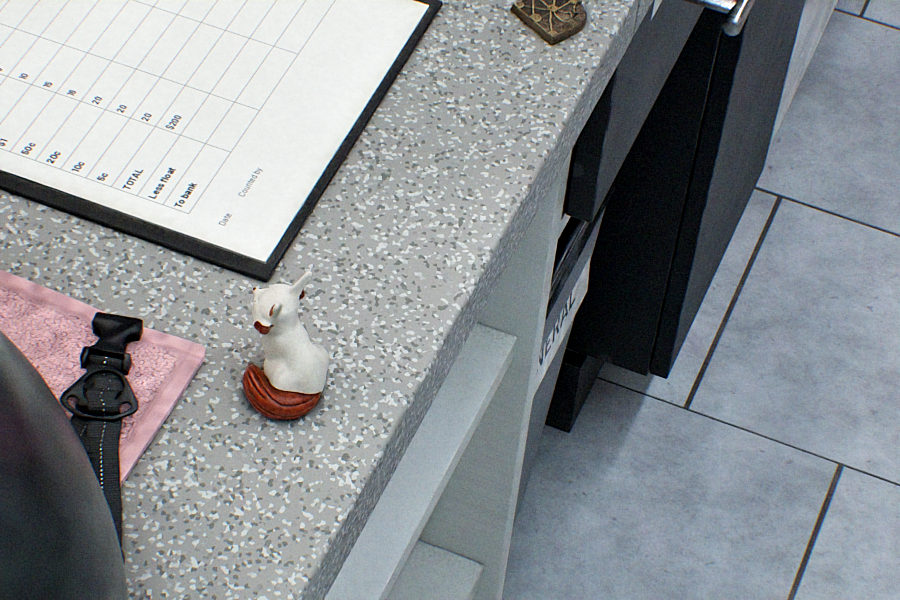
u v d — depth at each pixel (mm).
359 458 1024
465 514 1637
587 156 1368
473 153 1160
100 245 1100
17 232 1102
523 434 1557
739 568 2123
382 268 1102
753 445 2224
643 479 2186
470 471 1599
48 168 1126
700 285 2138
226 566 979
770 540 2148
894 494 2195
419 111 1178
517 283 1442
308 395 1034
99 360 1040
